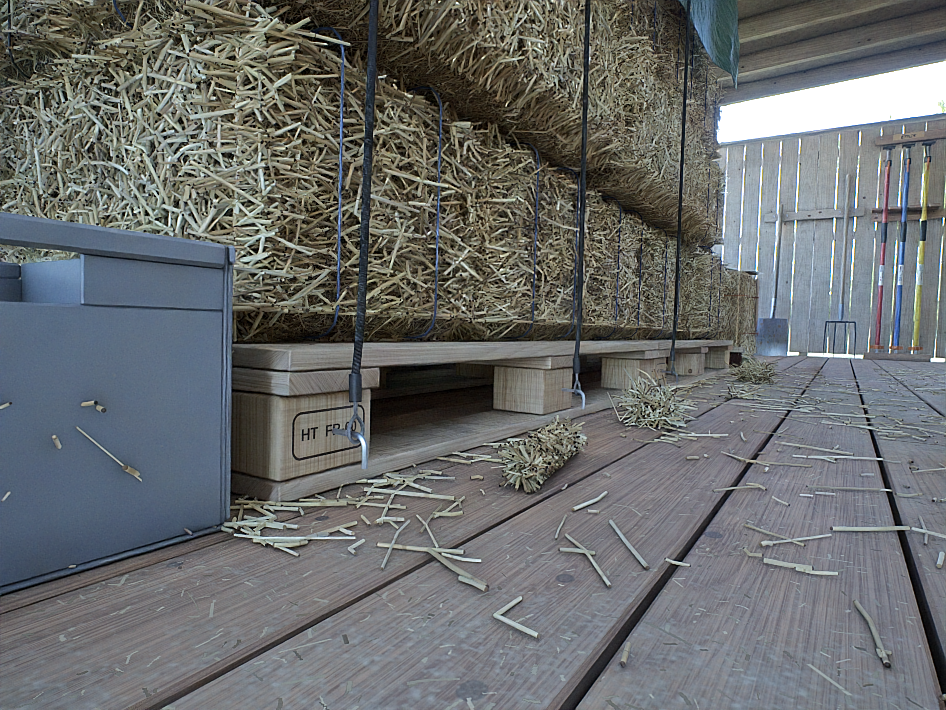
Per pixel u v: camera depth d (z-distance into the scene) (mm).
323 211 675
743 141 5345
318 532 446
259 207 584
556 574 393
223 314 447
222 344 448
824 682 280
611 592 368
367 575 383
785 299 5203
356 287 721
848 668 292
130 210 662
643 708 256
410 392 1381
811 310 5098
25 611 323
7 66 906
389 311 757
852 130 4967
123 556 394
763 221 5283
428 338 893
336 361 554
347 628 315
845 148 4940
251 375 534
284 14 668
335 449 573
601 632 319
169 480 418
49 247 348
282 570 386
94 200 724
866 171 4865
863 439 959
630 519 513
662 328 1836
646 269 1682
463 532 468
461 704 255
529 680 274
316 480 554
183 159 637
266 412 524
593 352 1126
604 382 1475
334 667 279
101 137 731
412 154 775
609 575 394
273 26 575
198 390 432
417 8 696
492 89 876
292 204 639
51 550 359
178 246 410
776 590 379
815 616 345
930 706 264
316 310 644
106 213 666
